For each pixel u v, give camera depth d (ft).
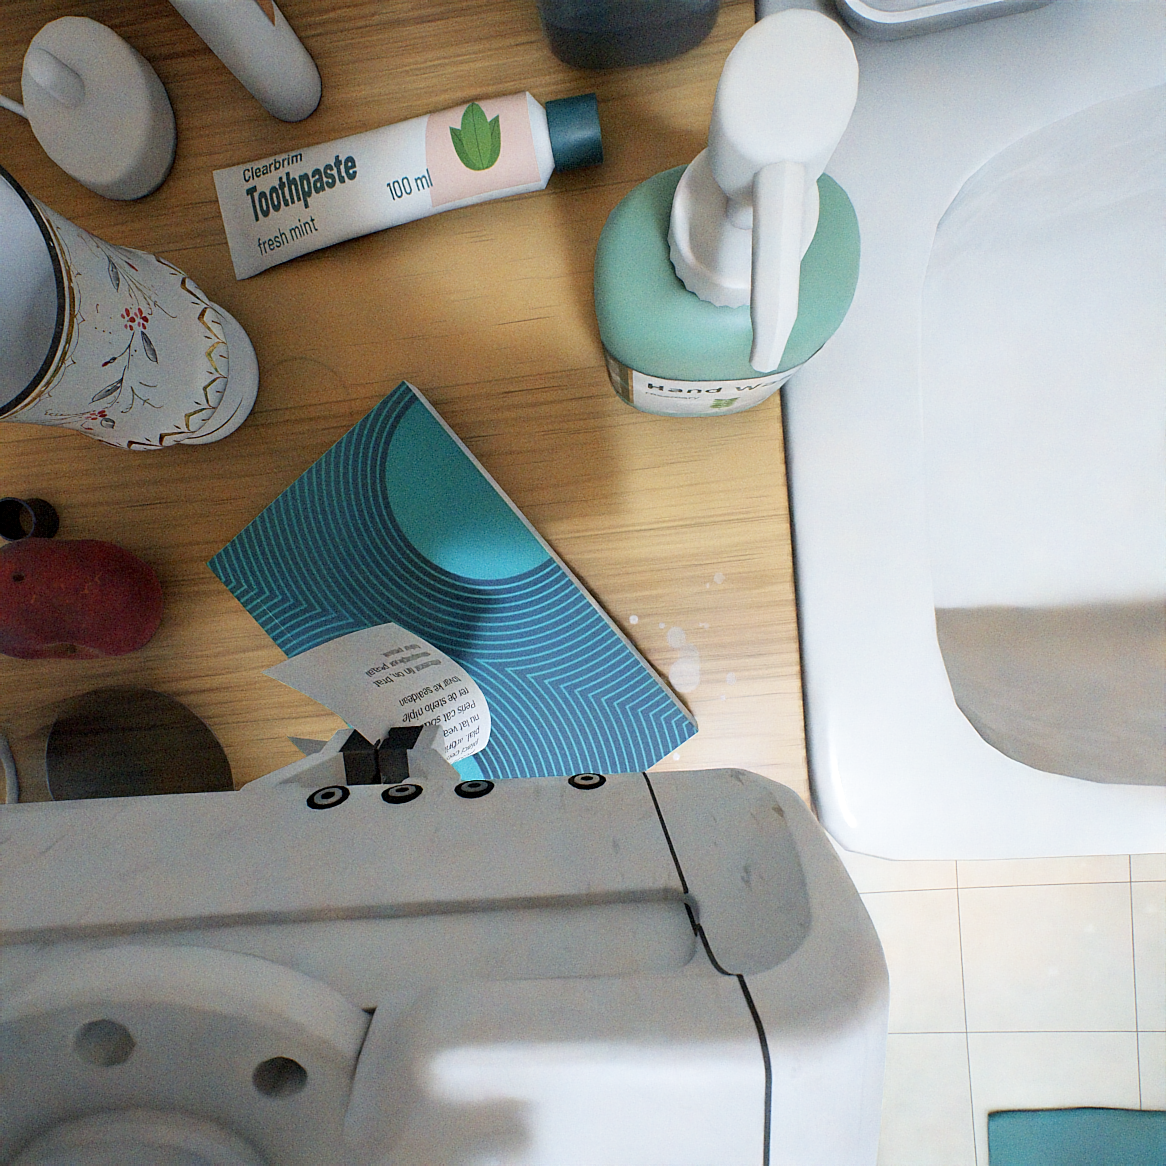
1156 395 1.252
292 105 0.840
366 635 0.699
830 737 0.928
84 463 0.960
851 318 0.852
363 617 0.905
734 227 0.454
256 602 0.915
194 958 0.234
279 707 0.988
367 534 0.889
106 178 0.851
